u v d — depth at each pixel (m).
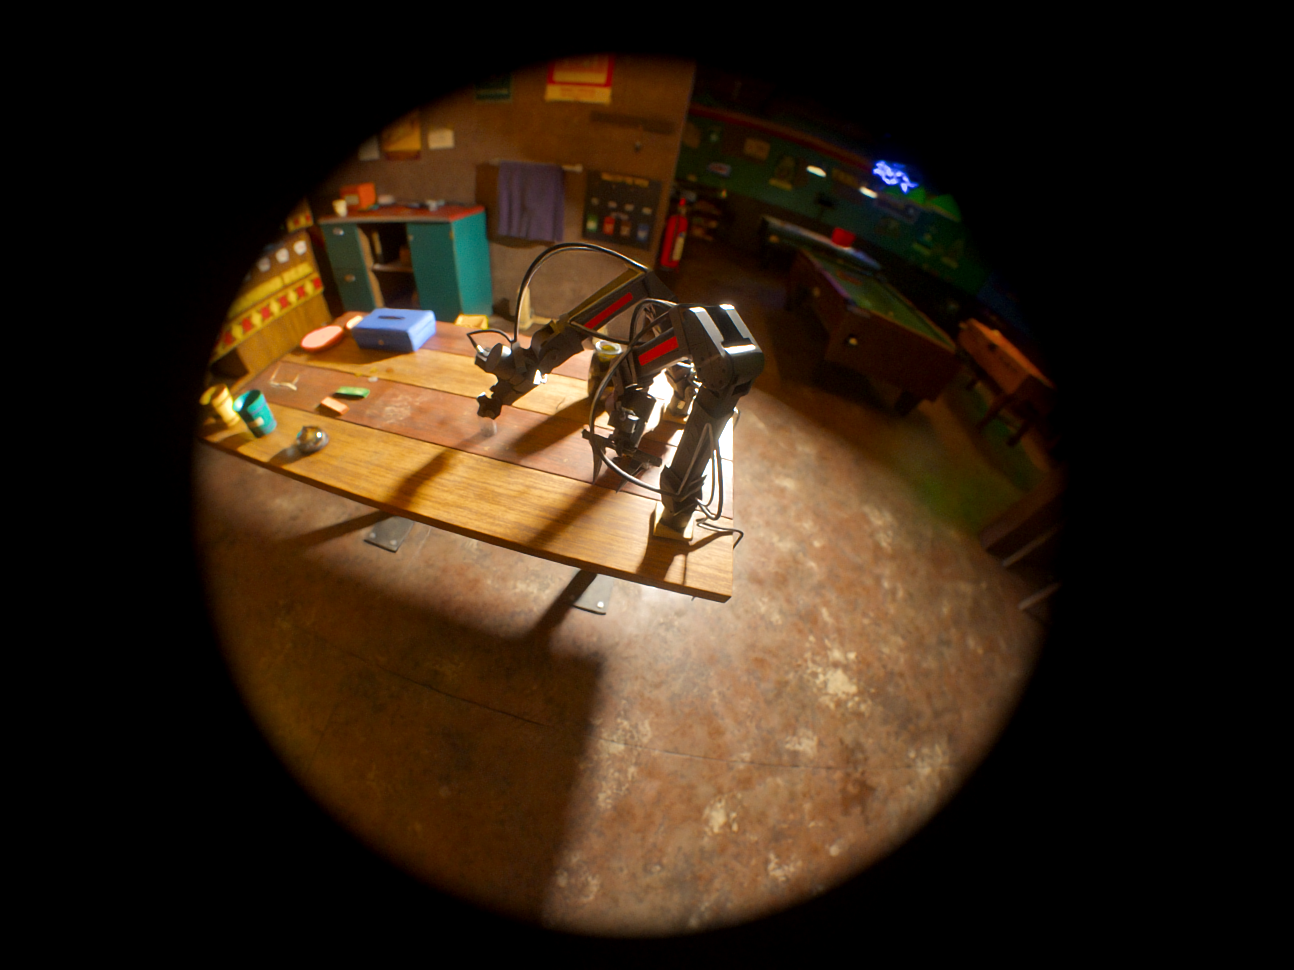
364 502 0.693
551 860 0.816
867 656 1.403
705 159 5.289
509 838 0.837
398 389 0.906
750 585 1.561
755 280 4.877
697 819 0.950
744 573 1.597
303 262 1.965
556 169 1.845
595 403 0.545
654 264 2.340
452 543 1.452
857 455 2.367
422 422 0.838
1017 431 3.120
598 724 1.114
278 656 0.994
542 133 1.740
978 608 1.658
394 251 2.263
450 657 1.164
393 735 0.955
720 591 0.678
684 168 5.487
